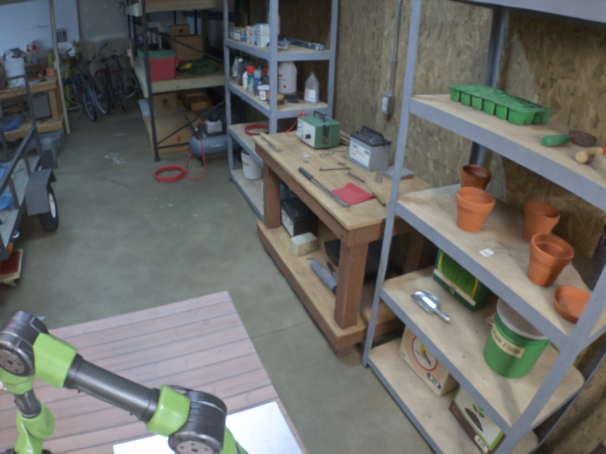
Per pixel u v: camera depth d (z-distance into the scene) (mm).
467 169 1585
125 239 3035
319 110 2734
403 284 1789
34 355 410
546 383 987
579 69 1154
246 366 956
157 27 6056
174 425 465
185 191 3773
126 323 1057
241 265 2803
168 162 4393
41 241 2960
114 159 4477
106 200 3590
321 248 2616
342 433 1711
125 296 2467
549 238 1121
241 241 3064
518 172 1520
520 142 984
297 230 2632
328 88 2677
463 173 1517
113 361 937
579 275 1138
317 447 1647
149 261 2803
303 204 2654
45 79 4853
